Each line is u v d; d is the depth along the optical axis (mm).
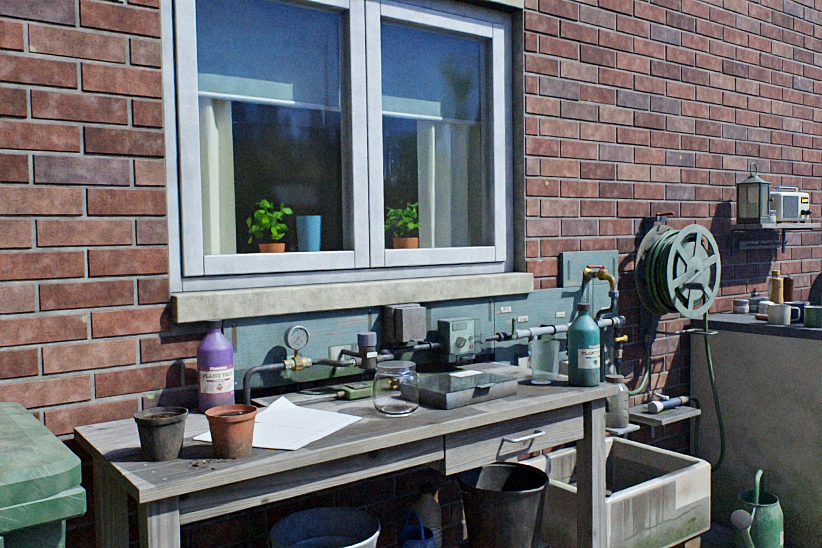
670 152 3135
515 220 2660
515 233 2663
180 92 1905
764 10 3567
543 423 1950
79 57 1713
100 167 1747
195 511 1379
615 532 2207
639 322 3042
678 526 2408
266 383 2004
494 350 2521
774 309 2953
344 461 1576
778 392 2921
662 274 2839
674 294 2806
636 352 3035
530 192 2628
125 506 1641
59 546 1089
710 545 2946
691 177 3236
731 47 3399
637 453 2741
